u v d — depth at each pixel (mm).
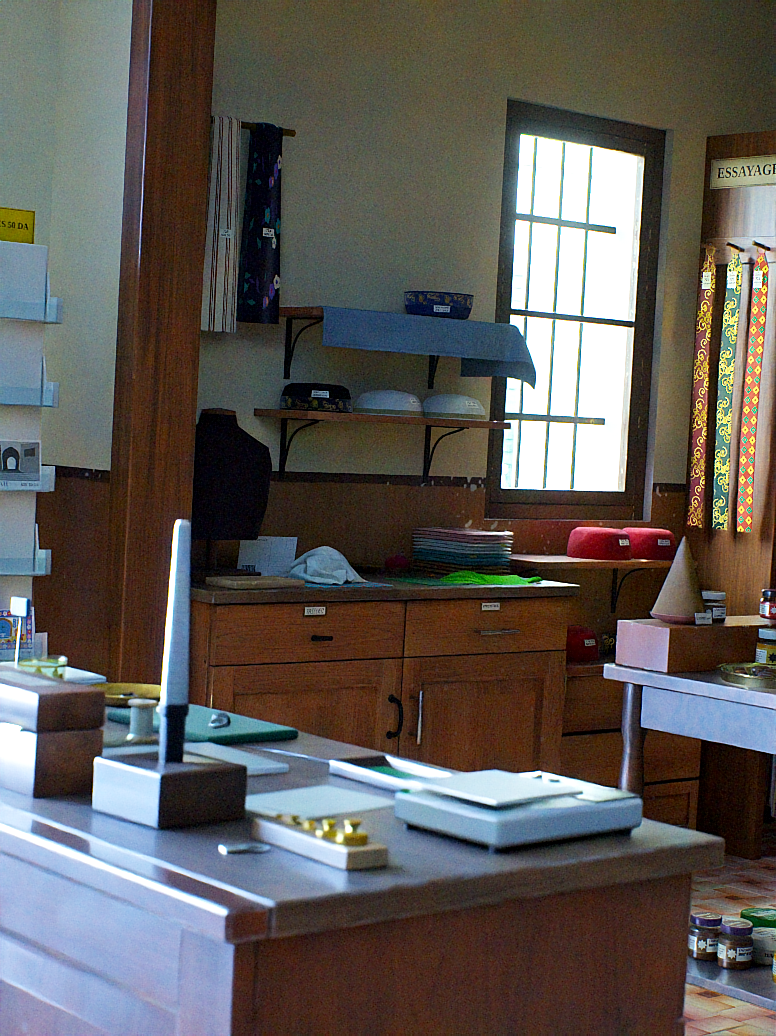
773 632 4019
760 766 6018
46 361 4735
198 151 4489
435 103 5469
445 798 1774
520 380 5452
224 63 5012
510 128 5700
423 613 4950
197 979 1537
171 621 1787
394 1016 1608
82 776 1882
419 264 5475
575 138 5867
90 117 4594
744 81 6286
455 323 5260
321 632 4745
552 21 5731
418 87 5426
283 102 5138
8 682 1908
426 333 5195
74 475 4633
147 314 4434
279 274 5048
